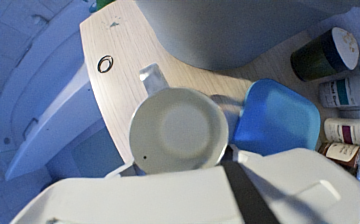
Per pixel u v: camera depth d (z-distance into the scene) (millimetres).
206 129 207
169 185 63
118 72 185
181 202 52
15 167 340
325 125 231
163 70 194
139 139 118
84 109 592
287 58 217
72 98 412
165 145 199
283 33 79
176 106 198
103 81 182
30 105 609
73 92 394
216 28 80
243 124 212
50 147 630
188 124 203
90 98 542
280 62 215
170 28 96
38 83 560
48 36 365
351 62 109
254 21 65
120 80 186
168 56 193
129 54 185
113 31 176
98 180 64
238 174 62
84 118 687
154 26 110
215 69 186
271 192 52
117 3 169
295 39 217
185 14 69
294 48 218
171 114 199
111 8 168
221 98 207
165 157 170
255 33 80
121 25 177
